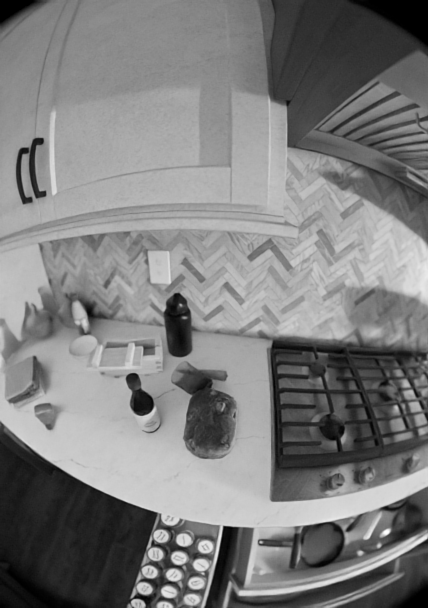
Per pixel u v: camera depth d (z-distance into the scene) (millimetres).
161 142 242
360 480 275
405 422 338
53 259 772
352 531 326
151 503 302
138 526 708
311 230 532
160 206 314
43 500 676
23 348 688
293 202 501
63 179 290
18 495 618
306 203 493
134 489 326
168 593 139
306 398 526
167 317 616
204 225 299
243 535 436
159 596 147
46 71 117
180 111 208
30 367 513
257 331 769
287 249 583
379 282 549
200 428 389
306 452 385
